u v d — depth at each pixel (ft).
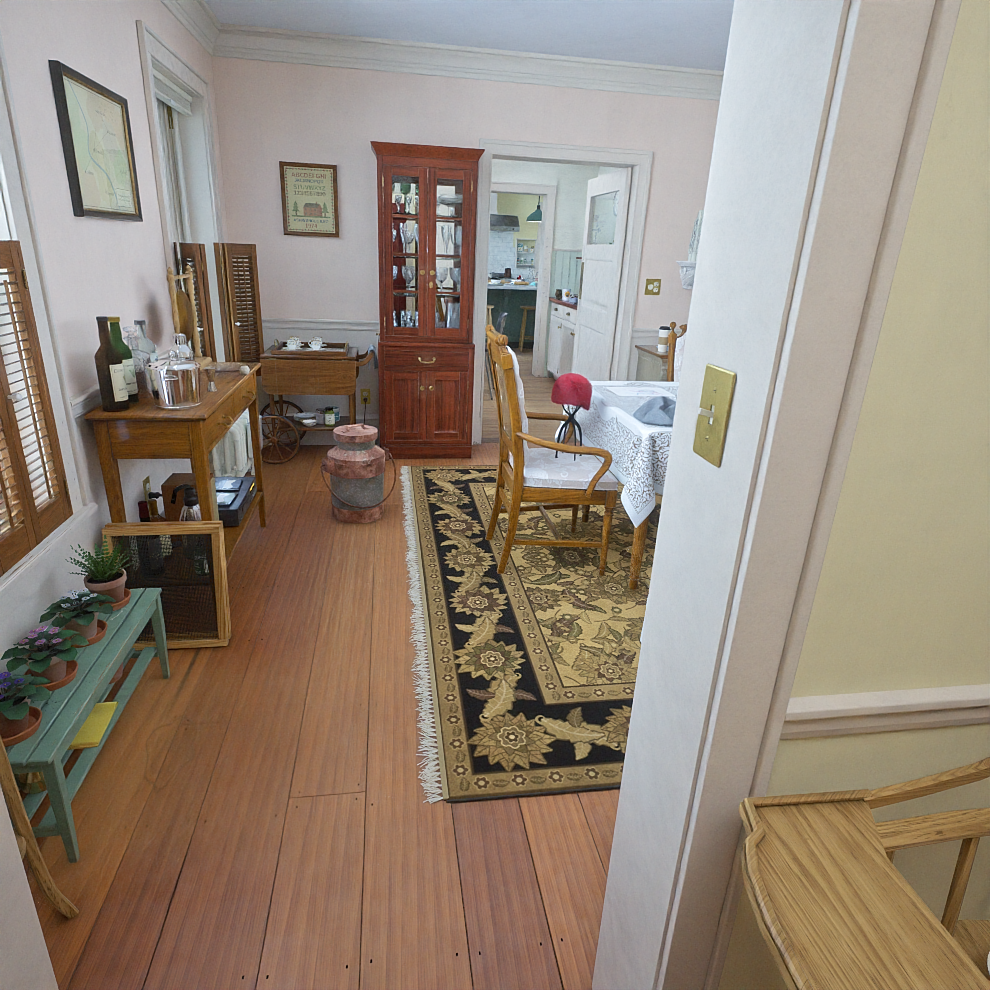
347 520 11.274
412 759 6.165
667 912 3.115
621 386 11.001
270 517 11.378
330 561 9.911
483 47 12.965
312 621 8.326
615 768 6.130
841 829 2.551
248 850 5.173
